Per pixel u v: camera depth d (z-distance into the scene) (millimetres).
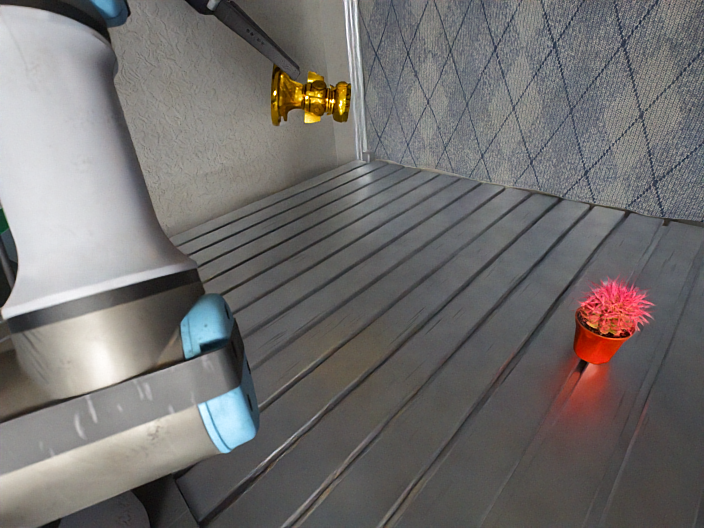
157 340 169
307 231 746
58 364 155
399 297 545
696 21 523
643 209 665
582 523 286
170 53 1037
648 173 638
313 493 324
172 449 169
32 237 164
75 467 156
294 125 1400
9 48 158
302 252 678
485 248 626
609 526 283
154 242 187
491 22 706
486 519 305
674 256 554
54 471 154
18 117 159
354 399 401
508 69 723
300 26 1275
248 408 183
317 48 1350
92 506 241
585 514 291
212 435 173
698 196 612
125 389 158
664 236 601
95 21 184
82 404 154
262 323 525
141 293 167
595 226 649
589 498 300
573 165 714
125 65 976
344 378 426
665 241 589
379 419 377
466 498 308
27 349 158
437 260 610
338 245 686
